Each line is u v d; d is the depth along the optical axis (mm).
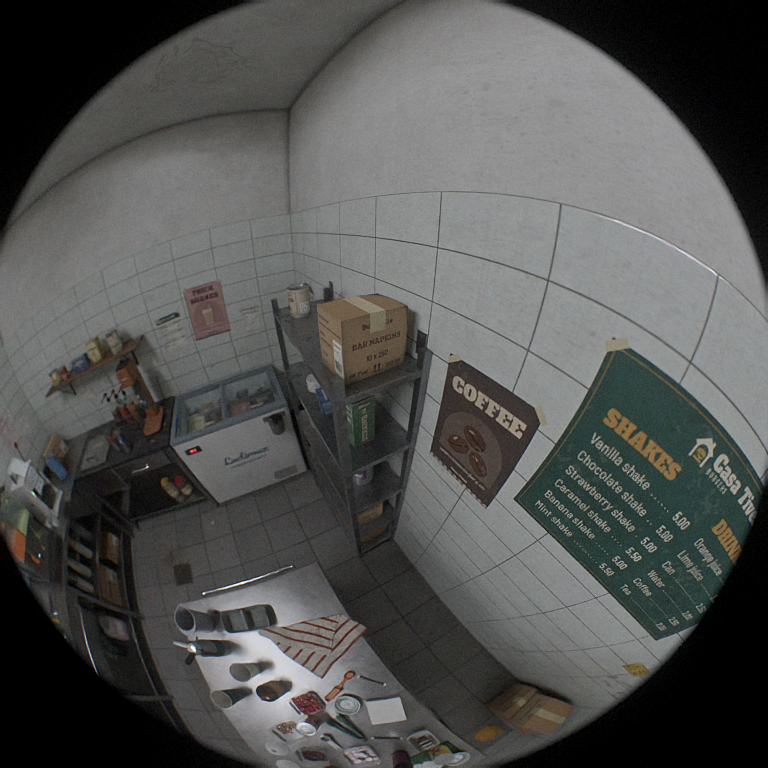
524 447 514
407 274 697
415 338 769
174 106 398
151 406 1355
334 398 609
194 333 1557
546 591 483
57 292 620
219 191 1116
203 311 1520
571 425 392
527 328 432
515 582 615
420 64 258
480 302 514
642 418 250
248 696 285
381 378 701
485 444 632
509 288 436
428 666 859
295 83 618
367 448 922
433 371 744
